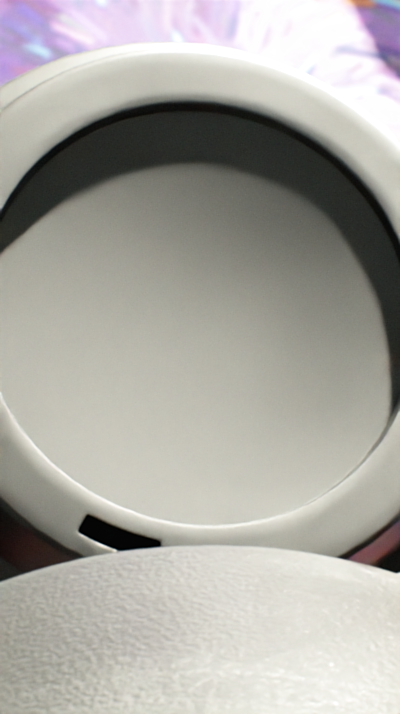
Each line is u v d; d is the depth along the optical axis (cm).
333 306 21.9
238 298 21.7
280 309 21.8
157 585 10.0
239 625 9.3
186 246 21.8
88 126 21.8
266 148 22.3
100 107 21.9
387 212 22.2
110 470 20.9
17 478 20.2
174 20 35.8
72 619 9.6
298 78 22.5
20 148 21.5
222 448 21.2
